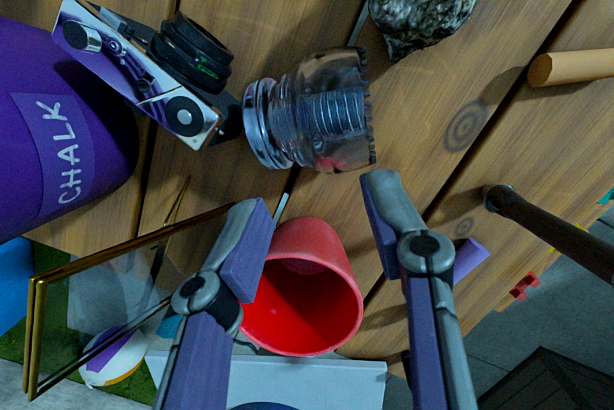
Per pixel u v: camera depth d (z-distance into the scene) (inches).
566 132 8.70
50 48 7.23
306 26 7.96
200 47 6.47
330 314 9.10
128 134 9.08
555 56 7.21
